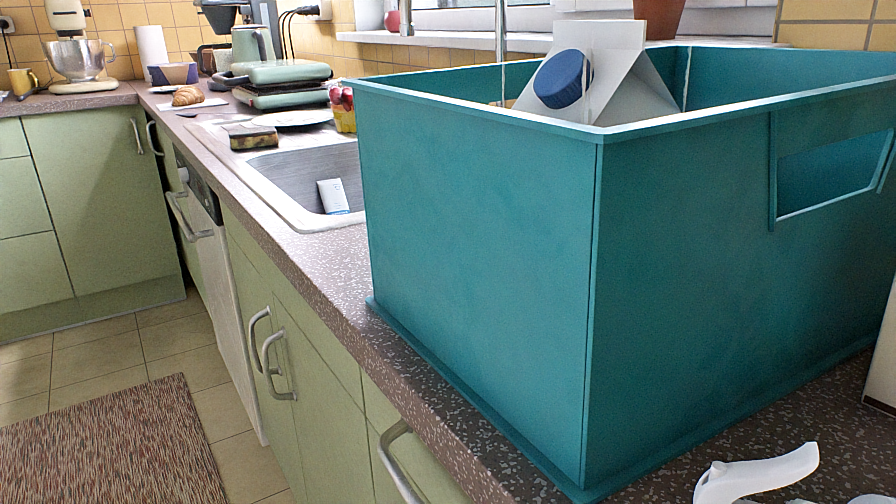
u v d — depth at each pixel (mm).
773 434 363
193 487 1577
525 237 313
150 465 1662
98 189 2288
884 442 352
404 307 485
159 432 1794
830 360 423
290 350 985
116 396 1975
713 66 609
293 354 971
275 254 720
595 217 263
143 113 2286
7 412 1926
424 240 422
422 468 556
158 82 2388
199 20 2791
